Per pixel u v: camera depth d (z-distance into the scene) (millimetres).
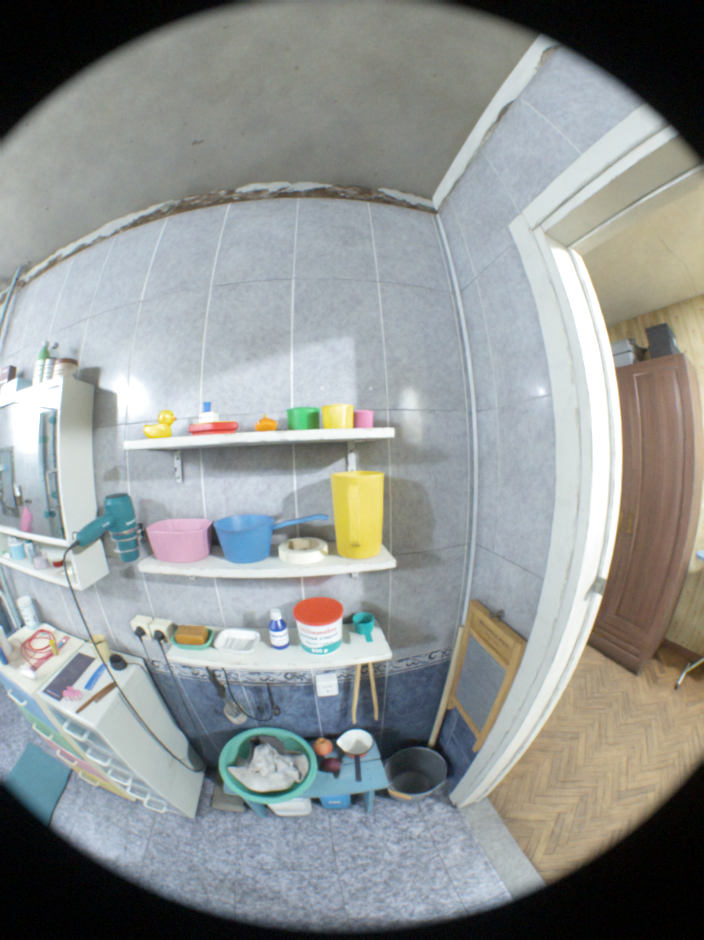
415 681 761
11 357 486
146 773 297
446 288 726
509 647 507
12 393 411
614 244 565
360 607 719
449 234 687
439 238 720
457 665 716
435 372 726
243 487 666
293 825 388
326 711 720
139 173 378
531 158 237
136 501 624
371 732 751
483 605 677
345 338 689
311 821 421
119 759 295
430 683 771
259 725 688
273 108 294
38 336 518
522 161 265
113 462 608
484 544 704
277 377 669
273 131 391
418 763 693
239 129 352
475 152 387
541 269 372
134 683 515
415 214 705
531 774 443
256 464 669
